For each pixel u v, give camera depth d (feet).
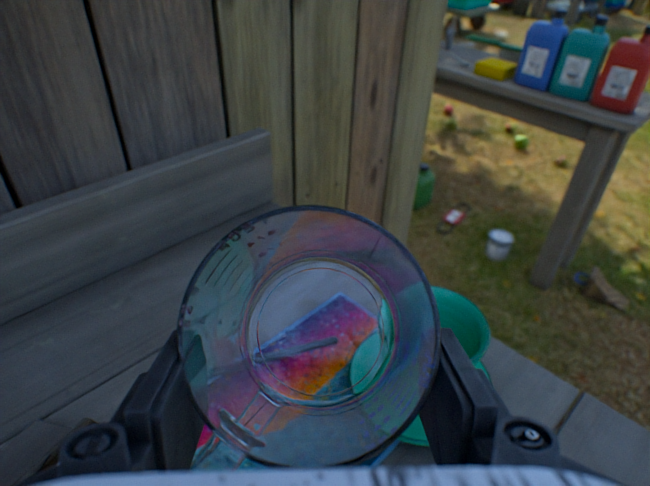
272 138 2.256
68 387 1.300
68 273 1.549
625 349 5.317
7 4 1.303
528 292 5.990
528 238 6.934
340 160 2.717
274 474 0.215
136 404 0.327
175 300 1.585
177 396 0.368
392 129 2.968
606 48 4.487
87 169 1.681
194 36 1.744
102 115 1.631
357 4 2.248
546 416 1.282
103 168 1.722
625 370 5.038
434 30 2.784
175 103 1.814
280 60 2.074
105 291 1.607
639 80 4.358
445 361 0.393
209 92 1.899
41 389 1.292
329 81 2.353
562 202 5.337
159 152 1.862
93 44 1.508
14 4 1.314
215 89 1.913
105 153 1.701
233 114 2.027
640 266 6.487
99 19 1.490
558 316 5.658
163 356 0.388
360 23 2.326
